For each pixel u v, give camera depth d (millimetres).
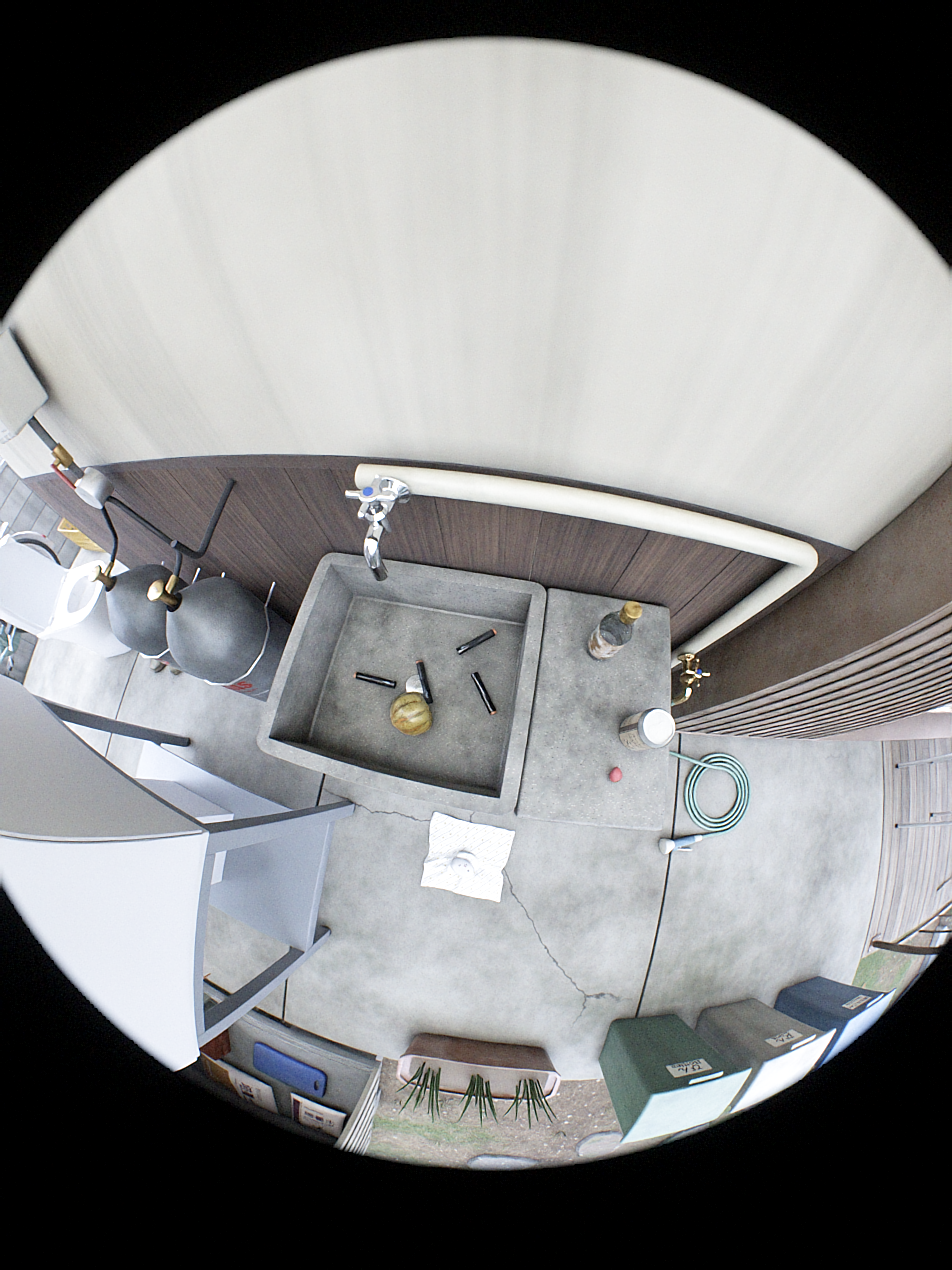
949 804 947
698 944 919
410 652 847
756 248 170
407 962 925
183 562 1061
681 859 1089
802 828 1086
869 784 1124
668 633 702
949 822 654
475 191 185
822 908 893
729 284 210
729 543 454
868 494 345
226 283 252
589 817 552
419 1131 564
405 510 617
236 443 502
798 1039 357
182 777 980
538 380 357
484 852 1125
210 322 296
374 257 245
